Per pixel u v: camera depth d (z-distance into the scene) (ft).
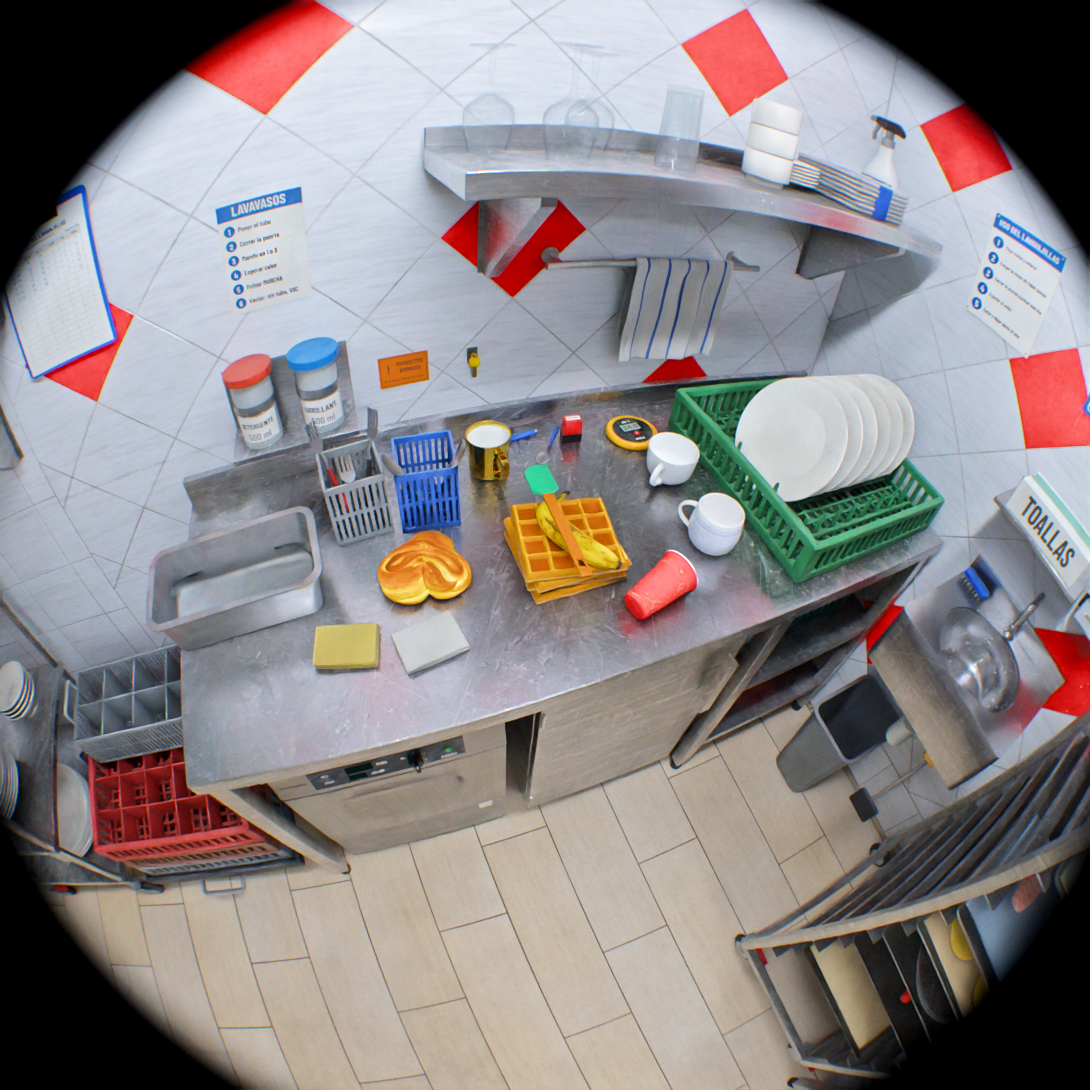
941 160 2.442
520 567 3.077
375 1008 3.457
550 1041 3.422
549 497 3.030
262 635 2.673
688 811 5.014
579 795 5.079
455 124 2.229
